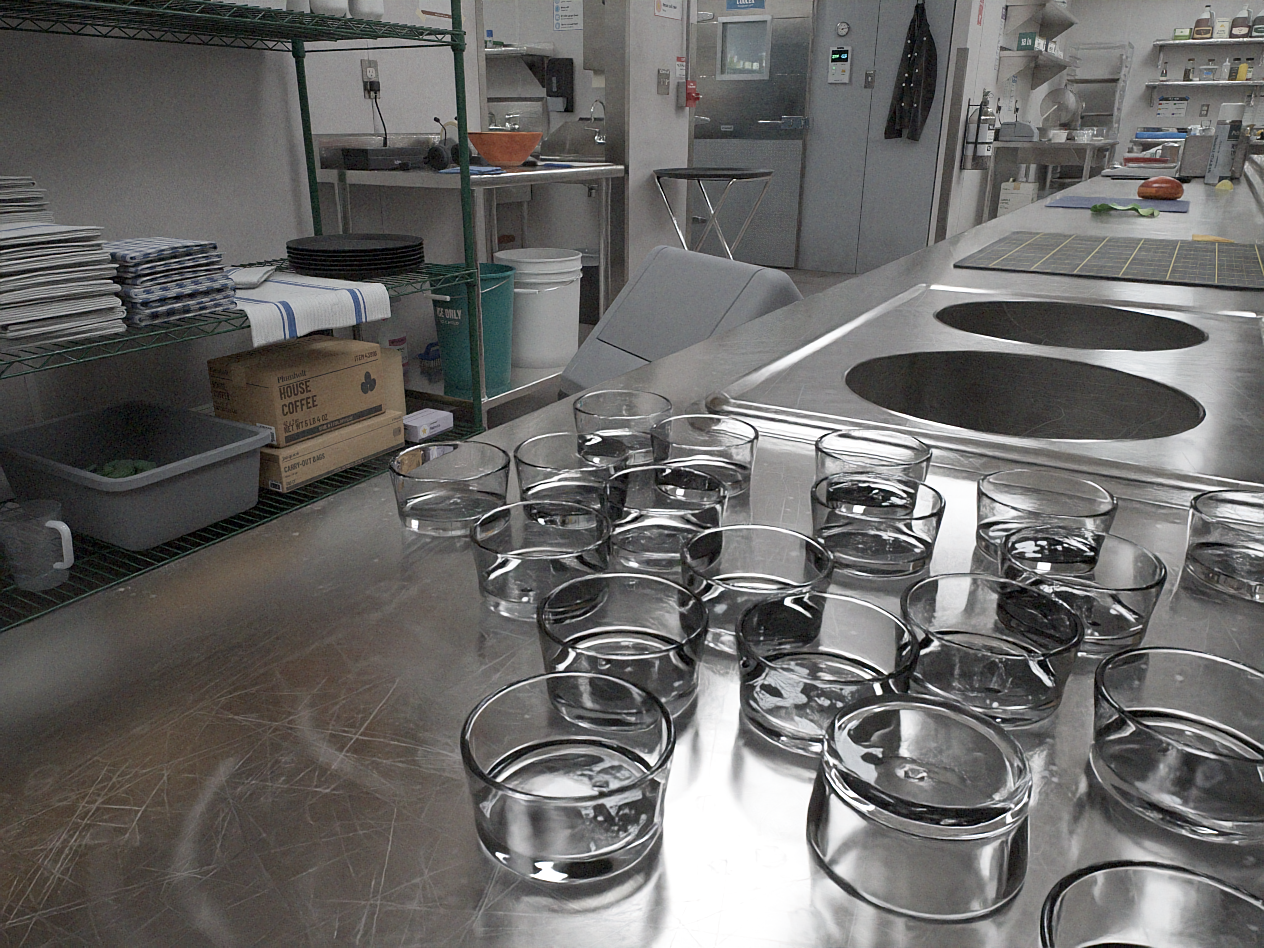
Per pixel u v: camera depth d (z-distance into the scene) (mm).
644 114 4420
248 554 398
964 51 6060
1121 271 1155
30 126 2145
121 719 288
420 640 333
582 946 210
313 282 2312
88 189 2283
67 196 2244
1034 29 7931
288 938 211
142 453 2357
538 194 5348
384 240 2641
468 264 2548
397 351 2758
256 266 2590
